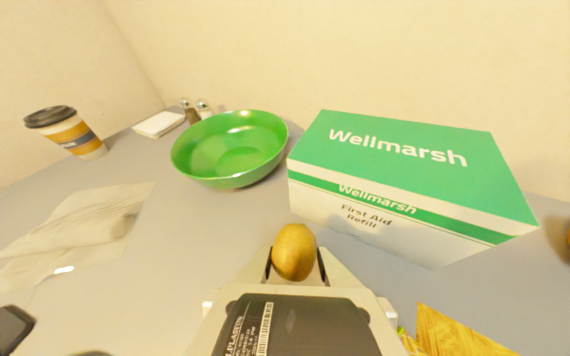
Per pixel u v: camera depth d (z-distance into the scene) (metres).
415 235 0.176
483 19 0.186
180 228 0.277
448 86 0.236
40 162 0.480
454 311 0.179
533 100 0.206
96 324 0.199
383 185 0.150
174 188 0.342
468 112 0.244
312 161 0.179
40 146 0.472
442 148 0.175
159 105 0.690
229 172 0.350
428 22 0.207
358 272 0.212
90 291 0.224
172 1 0.365
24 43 0.403
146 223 0.290
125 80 0.577
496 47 0.194
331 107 0.343
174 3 0.366
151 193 0.338
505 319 0.172
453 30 0.202
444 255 0.177
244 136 0.414
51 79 0.451
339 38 0.262
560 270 0.195
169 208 0.308
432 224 0.155
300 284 0.208
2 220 0.323
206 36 0.380
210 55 0.411
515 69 0.198
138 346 0.182
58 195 0.358
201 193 0.326
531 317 0.171
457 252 0.165
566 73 0.183
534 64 0.189
